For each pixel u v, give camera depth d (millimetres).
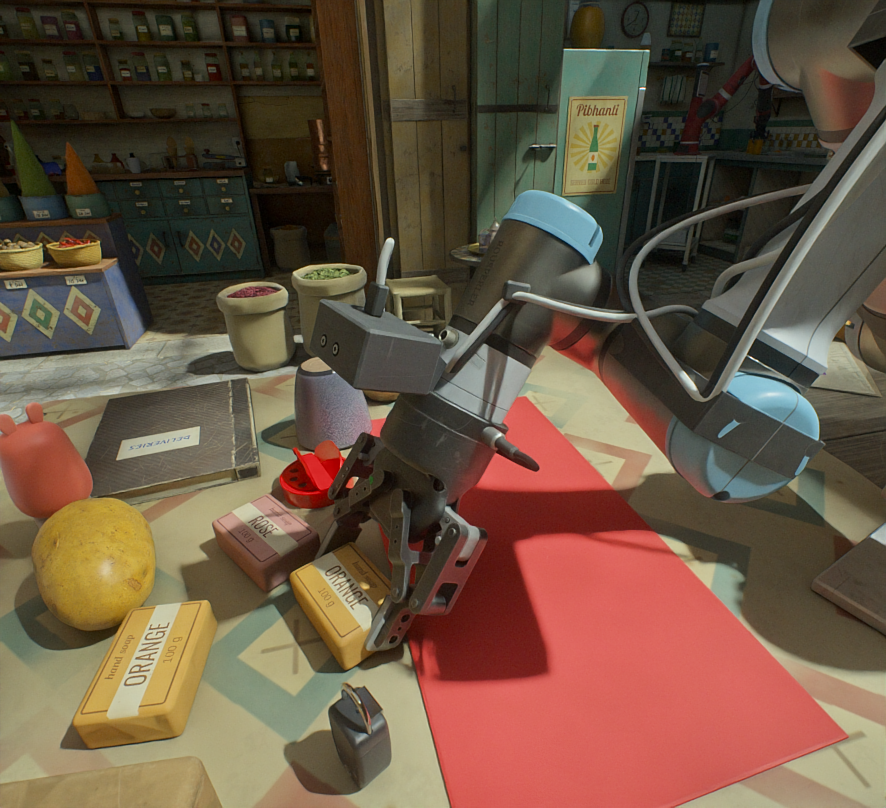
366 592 345
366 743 248
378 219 3043
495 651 336
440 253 2906
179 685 294
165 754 285
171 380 2582
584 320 320
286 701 310
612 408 627
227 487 500
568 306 281
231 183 3990
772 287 204
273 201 4616
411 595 313
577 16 2964
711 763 274
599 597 373
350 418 547
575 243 304
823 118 299
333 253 4553
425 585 300
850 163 192
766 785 266
